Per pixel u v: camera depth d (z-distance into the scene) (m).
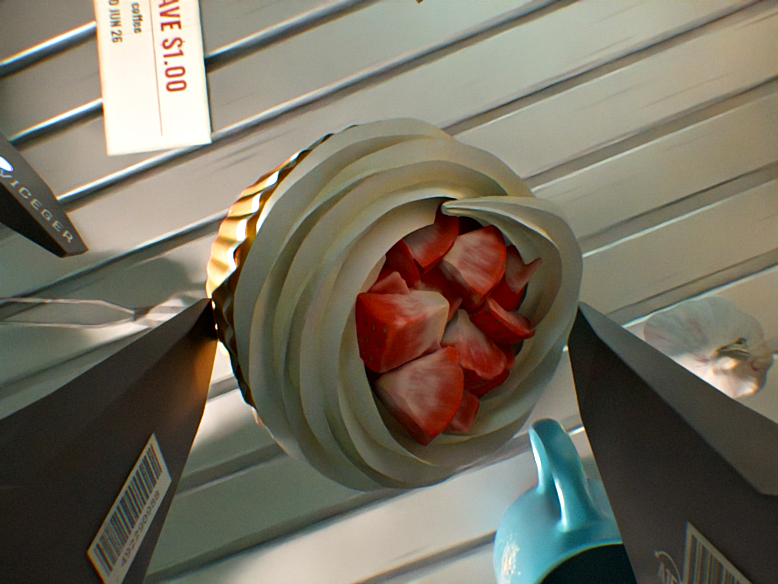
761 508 0.072
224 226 0.126
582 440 0.363
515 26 0.384
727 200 0.362
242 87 0.381
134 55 0.385
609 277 0.364
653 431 0.094
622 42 0.367
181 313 0.117
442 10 0.375
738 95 0.374
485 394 0.122
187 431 0.114
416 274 0.106
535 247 0.111
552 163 0.369
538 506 0.326
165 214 0.382
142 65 0.385
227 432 0.376
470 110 0.372
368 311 0.099
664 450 0.092
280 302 0.099
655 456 0.094
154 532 0.105
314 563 0.371
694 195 0.366
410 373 0.102
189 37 0.384
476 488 0.366
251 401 0.110
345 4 0.385
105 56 0.387
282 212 0.101
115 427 0.090
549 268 0.112
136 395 0.095
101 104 0.390
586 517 0.277
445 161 0.105
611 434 0.108
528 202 0.111
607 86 0.367
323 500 0.372
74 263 0.385
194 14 0.384
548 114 0.369
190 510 0.377
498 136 0.371
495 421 0.118
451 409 0.101
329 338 0.099
